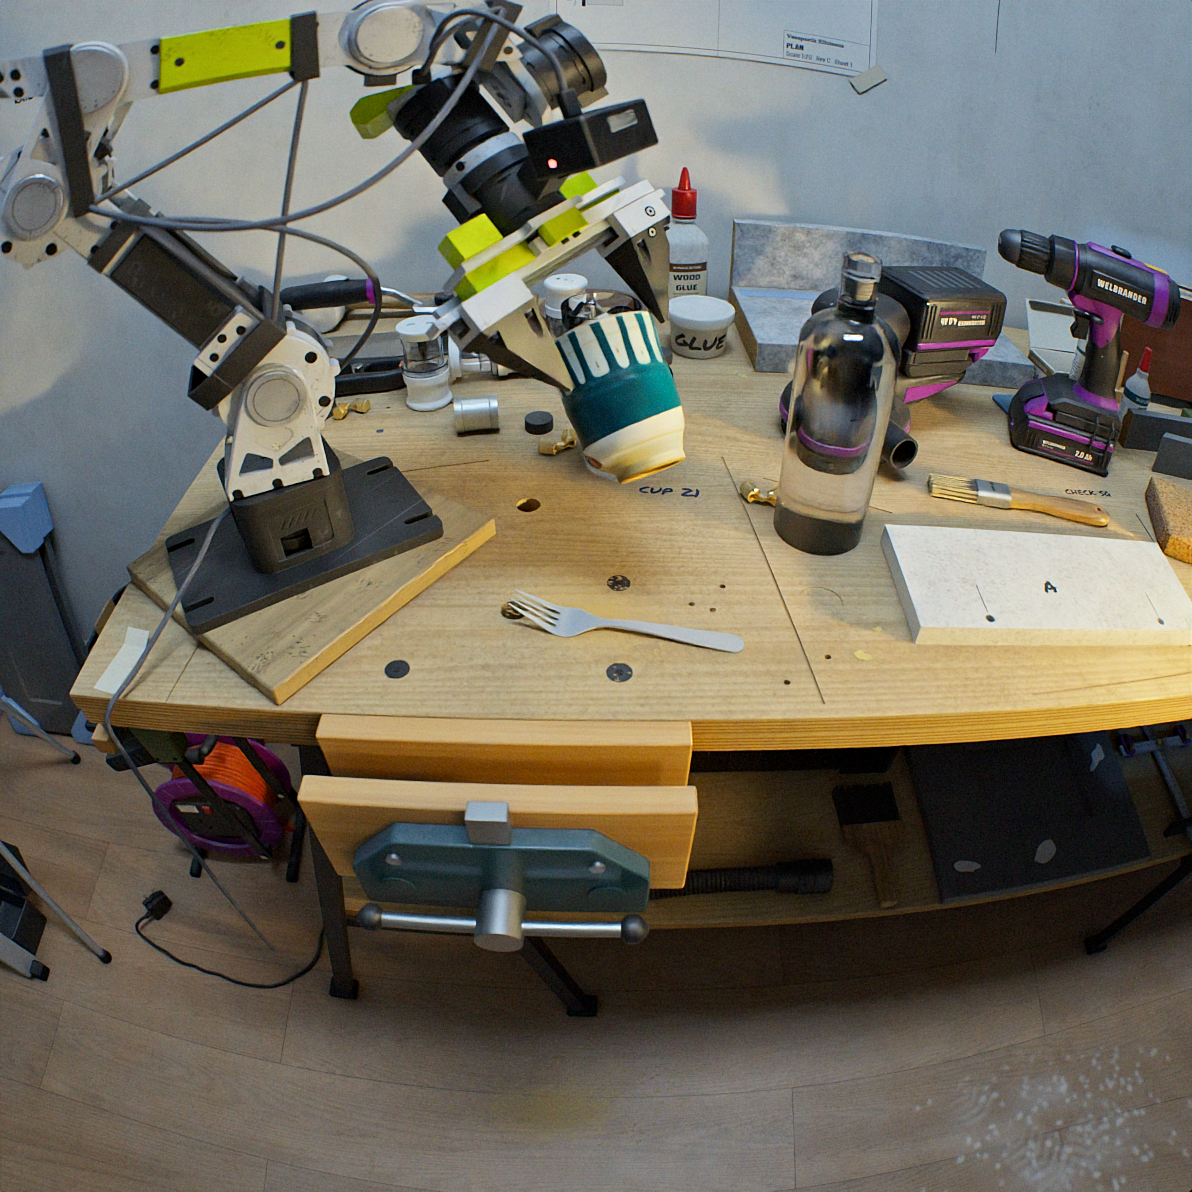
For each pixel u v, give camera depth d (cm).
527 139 39.6
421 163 92.4
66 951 112.6
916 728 50.4
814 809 107.5
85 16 70.3
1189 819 94.4
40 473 125.0
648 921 95.6
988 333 68.4
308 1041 107.1
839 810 105.7
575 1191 89.4
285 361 48.7
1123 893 118.6
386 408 81.2
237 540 60.1
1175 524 61.0
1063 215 89.9
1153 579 56.5
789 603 57.7
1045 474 71.5
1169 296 56.6
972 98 80.2
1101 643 53.2
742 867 101.0
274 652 52.1
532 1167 92.6
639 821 45.3
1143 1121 83.7
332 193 94.7
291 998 112.9
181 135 85.9
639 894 48.5
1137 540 63.5
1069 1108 88.3
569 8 77.3
